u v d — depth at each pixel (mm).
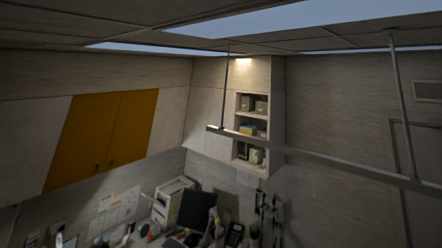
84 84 1878
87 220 1971
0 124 1458
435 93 1513
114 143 1996
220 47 1463
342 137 1805
